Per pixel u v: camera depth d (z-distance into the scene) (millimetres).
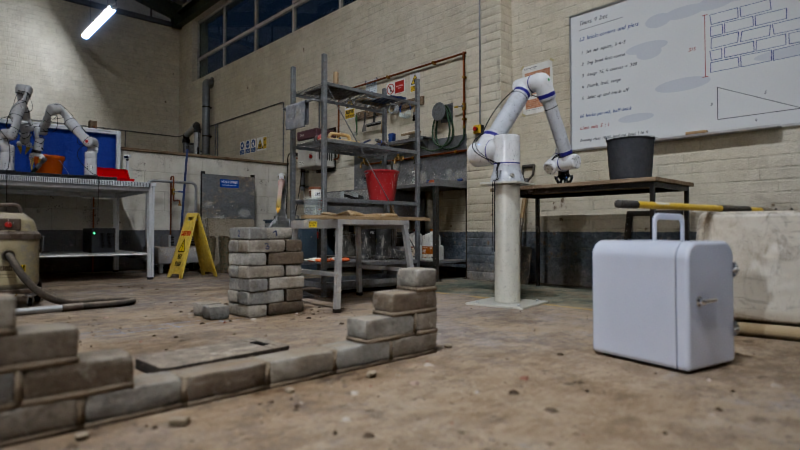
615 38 4131
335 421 1242
